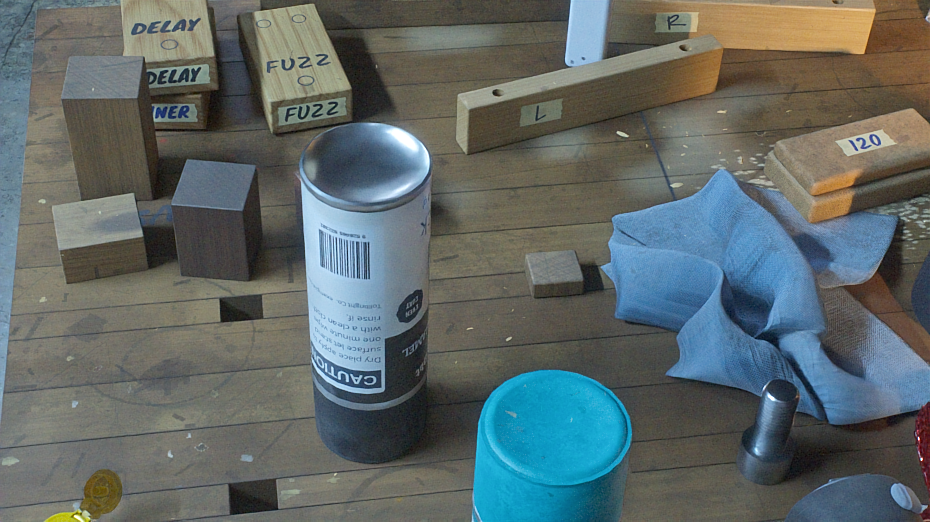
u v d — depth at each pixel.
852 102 1.131
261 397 0.895
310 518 0.832
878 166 1.023
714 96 1.130
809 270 0.940
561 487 0.606
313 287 0.782
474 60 1.153
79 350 0.918
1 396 2.041
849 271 0.970
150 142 1.010
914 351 0.943
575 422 0.628
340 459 0.863
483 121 1.053
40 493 0.839
